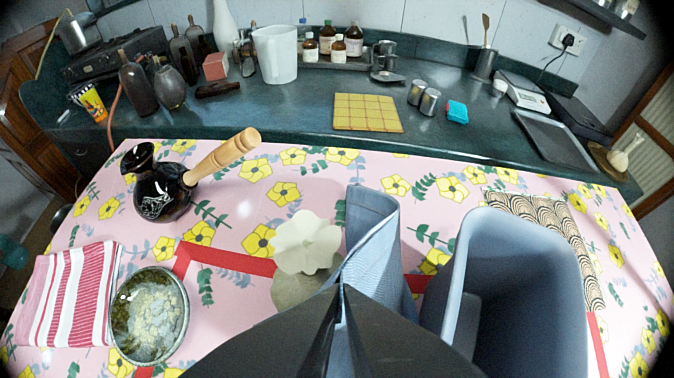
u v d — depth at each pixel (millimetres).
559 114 671
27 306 174
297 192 356
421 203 342
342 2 809
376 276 156
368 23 866
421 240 303
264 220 324
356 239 276
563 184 368
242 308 244
